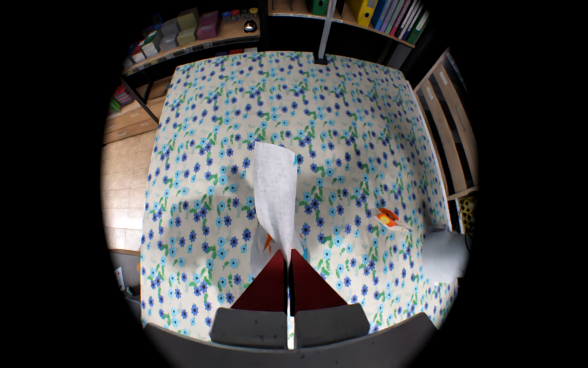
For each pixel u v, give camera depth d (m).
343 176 0.438
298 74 0.531
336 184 0.429
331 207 0.410
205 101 0.468
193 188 0.389
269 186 0.083
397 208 0.427
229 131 0.444
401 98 0.569
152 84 1.000
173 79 0.490
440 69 0.821
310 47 1.139
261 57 0.543
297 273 0.072
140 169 1.111
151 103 0.935
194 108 0.458
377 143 0.483
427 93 1.004
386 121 0.516
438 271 0.325
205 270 0.337
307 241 0.382
